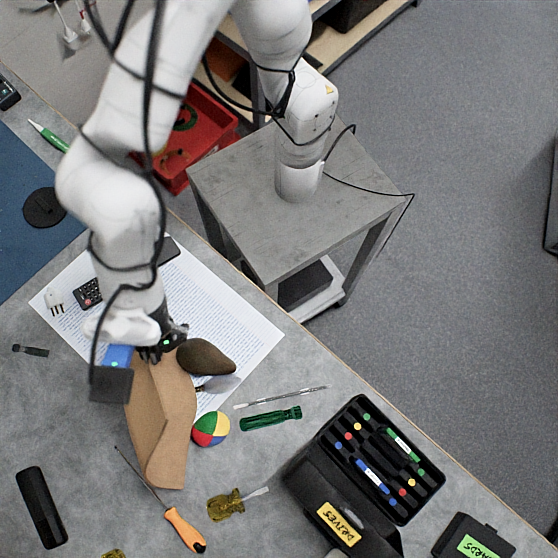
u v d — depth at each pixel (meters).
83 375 0.931
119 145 0.472
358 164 1.080
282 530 0.850
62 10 1.493
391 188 1.062
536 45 2.348
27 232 1.019
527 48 2.338
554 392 1.811
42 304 0.972
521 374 1.833
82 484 0.869
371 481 0.813
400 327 1.885
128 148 0.493
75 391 0.921
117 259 0.503
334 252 1.980
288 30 0.560
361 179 1.068
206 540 0.843
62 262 1.001
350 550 0.691
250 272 1.611
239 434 0.900
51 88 1.698
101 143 0.461
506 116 2.199
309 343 0.954
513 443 1.753
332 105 0.773
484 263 1.972
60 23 1.525
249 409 0.914
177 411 0.846
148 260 0.546
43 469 0.876
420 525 0.854
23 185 1.053
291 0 0.532
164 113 0.438
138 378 0.776
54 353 0.943
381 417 0.869
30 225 1.024
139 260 0.529
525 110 2.213
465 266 1.967
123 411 0.911
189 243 1.018
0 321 0.961
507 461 1.733
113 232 0.459
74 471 0.876
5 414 0.905
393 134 2.157
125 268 0.523
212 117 2.141
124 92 0.419
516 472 1.720
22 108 1.120
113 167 0.470
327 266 1.728
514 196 2.069
